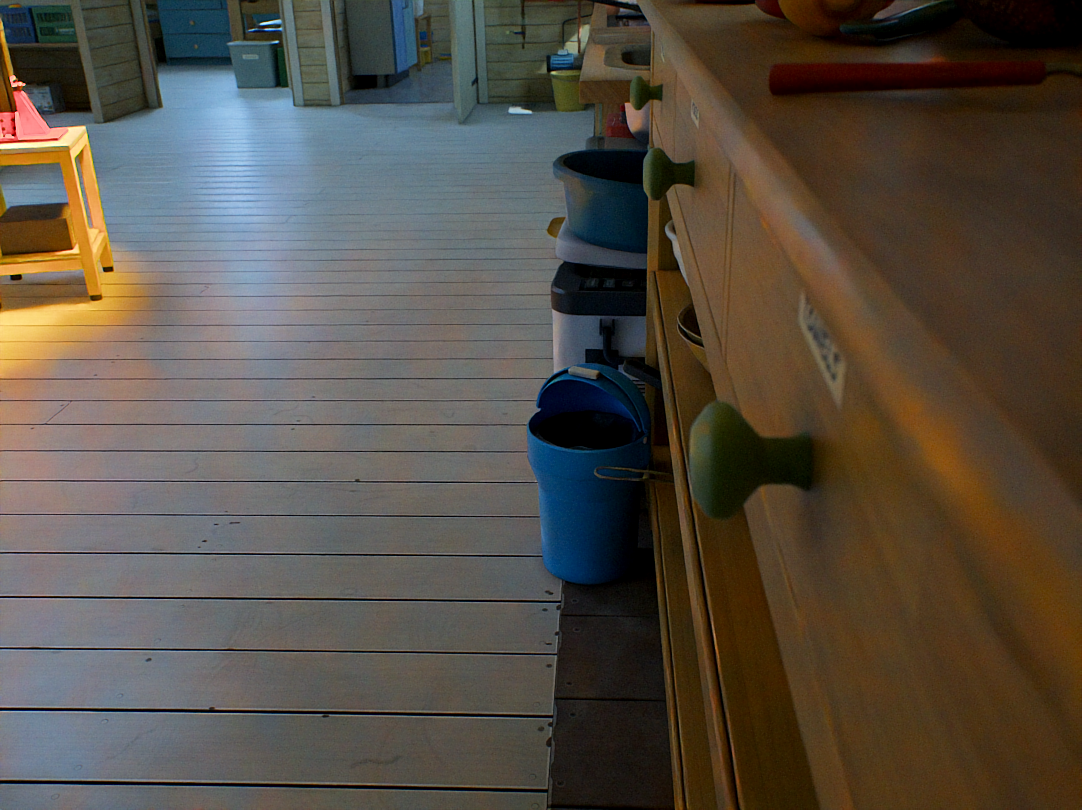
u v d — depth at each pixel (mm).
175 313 3085
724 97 457
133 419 2378
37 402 2485
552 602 1671
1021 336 169
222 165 5281
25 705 1473
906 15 677
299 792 1304
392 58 8099
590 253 1882
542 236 3817
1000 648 187
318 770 1338
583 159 1996
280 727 1414
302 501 1999
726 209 607
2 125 3097
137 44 7222
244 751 1374
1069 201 253
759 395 476
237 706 1456
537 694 1461
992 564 129
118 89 6954
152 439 2275
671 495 1610
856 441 293
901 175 287
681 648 1258
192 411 2412
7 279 3456
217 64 10199
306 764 1349
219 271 3492
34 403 2480
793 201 278
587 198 1821
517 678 1494
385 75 9015
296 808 1280
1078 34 586
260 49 8222
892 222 239
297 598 1698
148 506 1997
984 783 196
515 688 1474
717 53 626
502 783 1308
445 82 8424
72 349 2818
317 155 5495
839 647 315
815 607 350
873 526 275
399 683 1491
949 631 215
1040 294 188
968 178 281
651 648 1551
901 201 258
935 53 585
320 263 3554
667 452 1748
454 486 2039
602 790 1293
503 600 1676
